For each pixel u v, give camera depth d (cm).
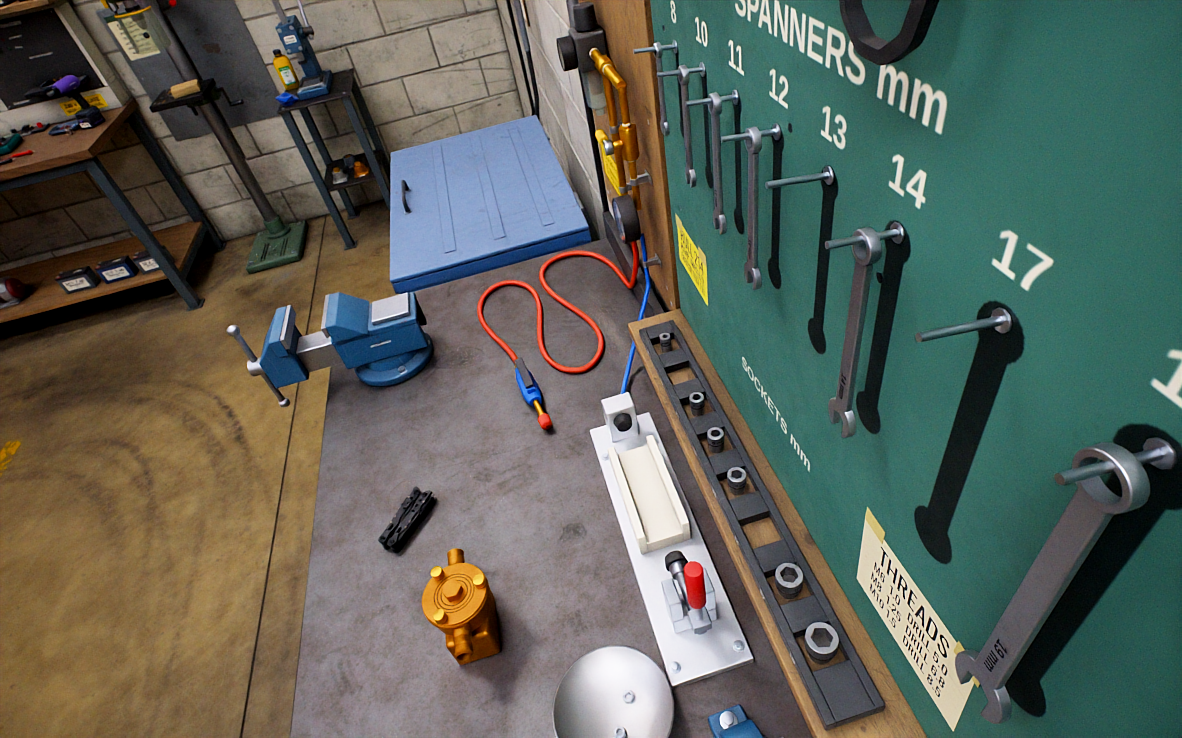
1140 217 25.1
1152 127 23.7
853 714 60.1
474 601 82.4
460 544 101.4
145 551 228.4
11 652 206.8
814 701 61.5
